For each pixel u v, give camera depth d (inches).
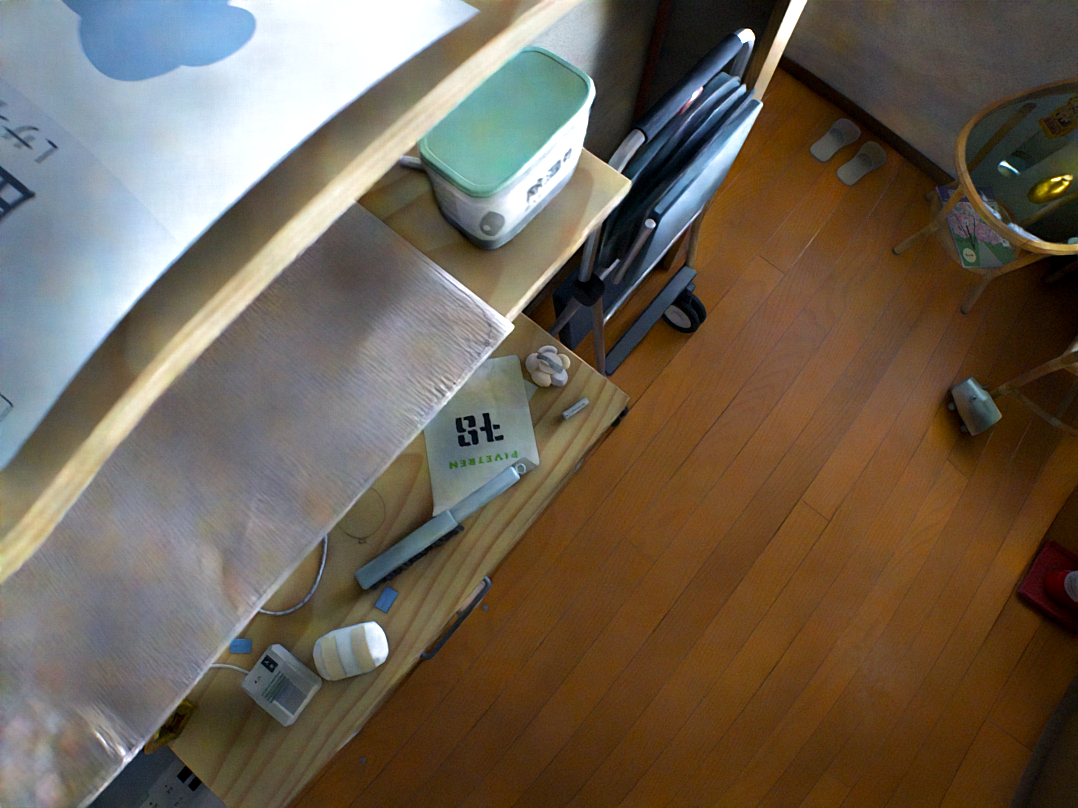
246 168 8.97
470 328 21.57
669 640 64.03
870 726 61.54
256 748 36.07
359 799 59.89
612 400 41.62
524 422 41.14
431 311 21.74
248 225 9.51
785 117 80.16
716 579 65.55
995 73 64.20
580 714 62.23
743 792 60.12
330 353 21.33
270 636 37.80
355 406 20.87
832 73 77.01
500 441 40.83
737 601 65.01
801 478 68.23
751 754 61.13
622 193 23.22
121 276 8.46
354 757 60.97
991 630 63.86
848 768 60.45
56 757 17.96
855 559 66.06
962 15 62.52
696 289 73.70
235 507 20.02
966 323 73.11
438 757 61.11
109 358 8.97
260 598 19.29
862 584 65.39
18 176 8.52
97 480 20.18
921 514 67.24
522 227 22.53
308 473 20.31
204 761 35.72
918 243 75.77
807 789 60.01
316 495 20.12
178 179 8.58
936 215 69.00
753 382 70.91
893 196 77.46
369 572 36.51
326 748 36.20
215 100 8.85
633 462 68.57
